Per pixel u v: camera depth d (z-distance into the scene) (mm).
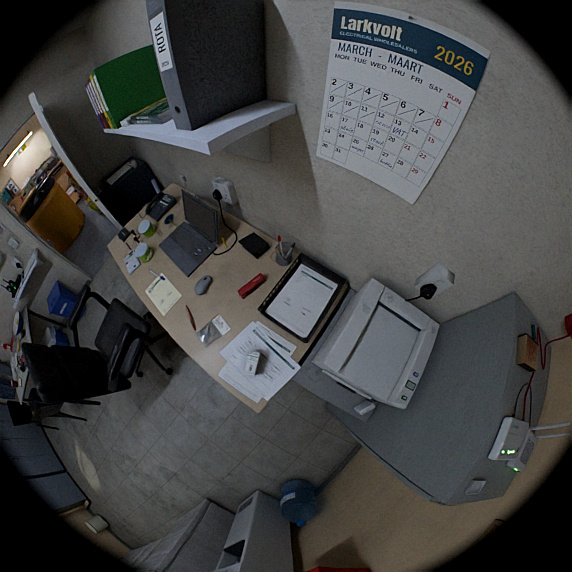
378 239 599
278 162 599
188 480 863
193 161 899
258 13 149
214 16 113
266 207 864
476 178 244
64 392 387
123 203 1310
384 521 268
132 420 1070
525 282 255
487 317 382
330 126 385
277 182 685
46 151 1695
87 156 965
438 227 408
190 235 1030
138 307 1577
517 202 188
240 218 1115
